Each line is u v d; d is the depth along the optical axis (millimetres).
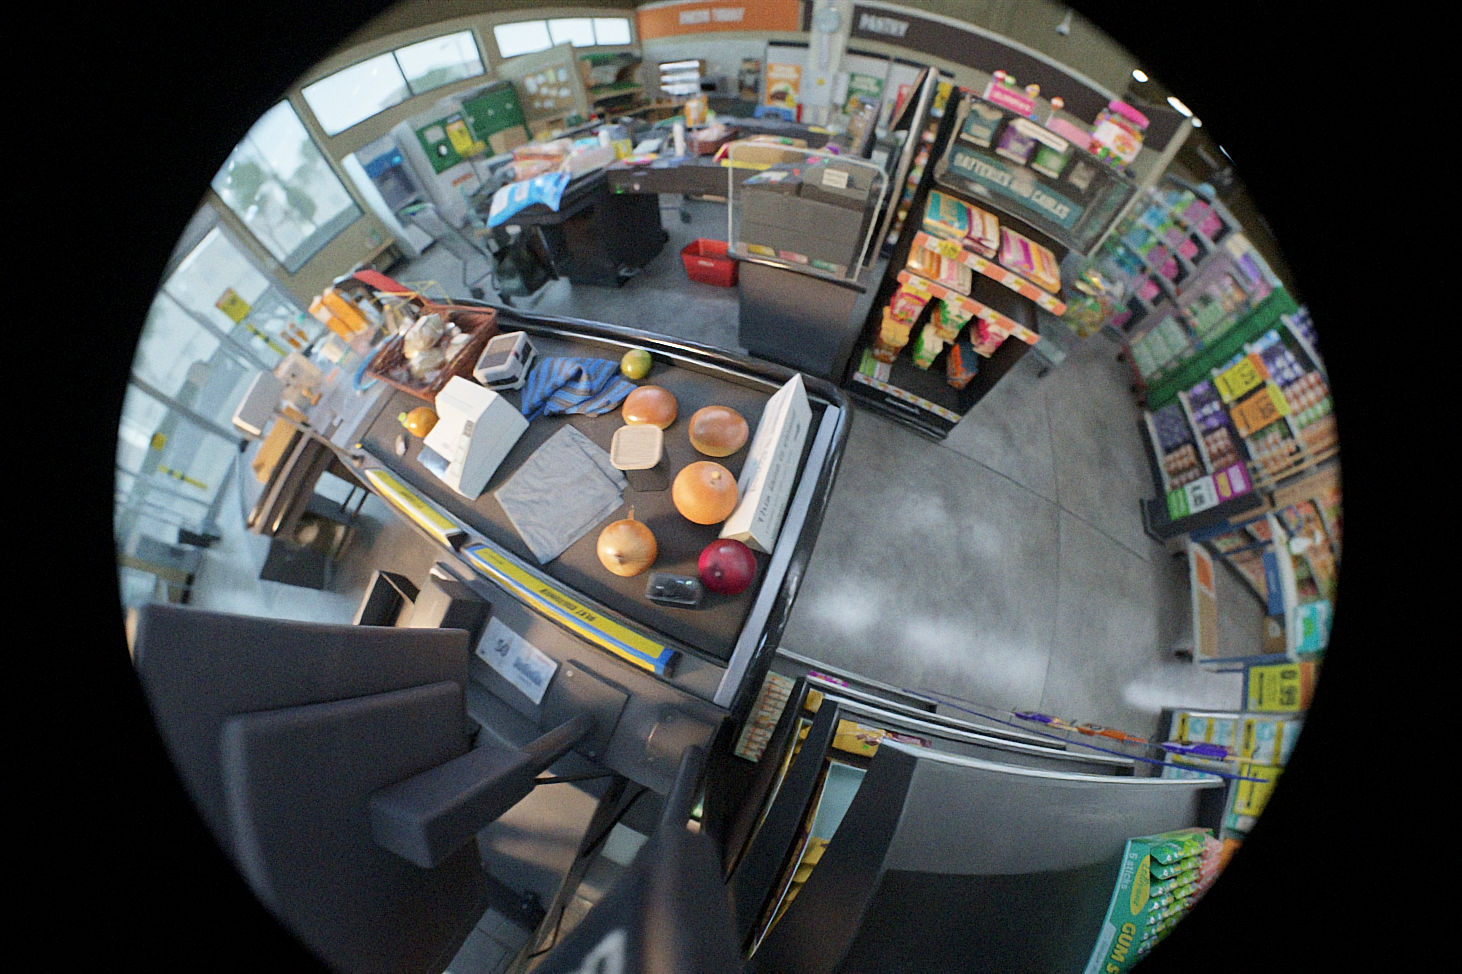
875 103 548
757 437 520
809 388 560
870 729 289
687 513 424
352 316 705
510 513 477
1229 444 809
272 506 532
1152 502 1326
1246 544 914
